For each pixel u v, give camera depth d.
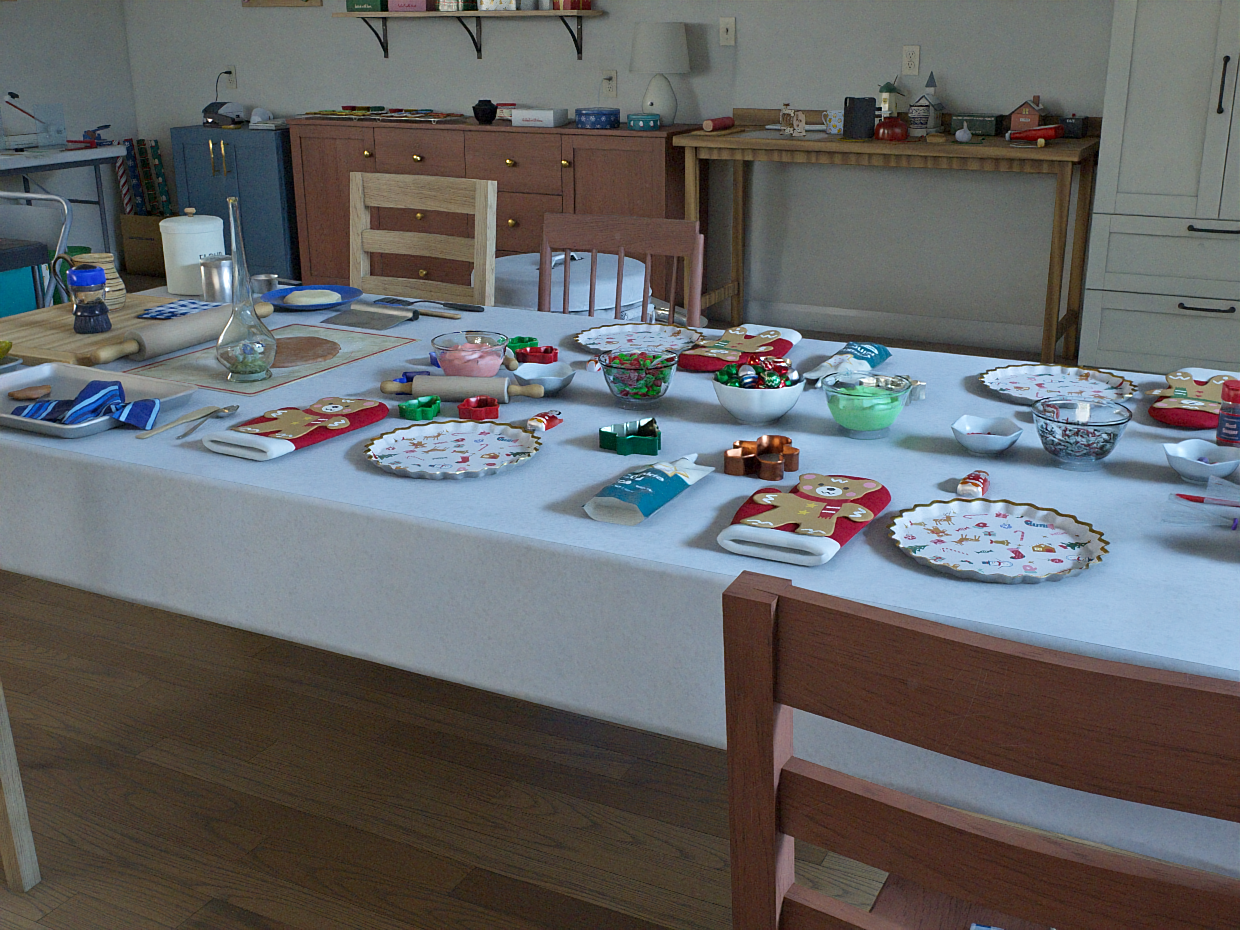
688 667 1.408
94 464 1.743
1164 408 1.847
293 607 1.650
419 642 1.571
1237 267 4.448
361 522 1.560
